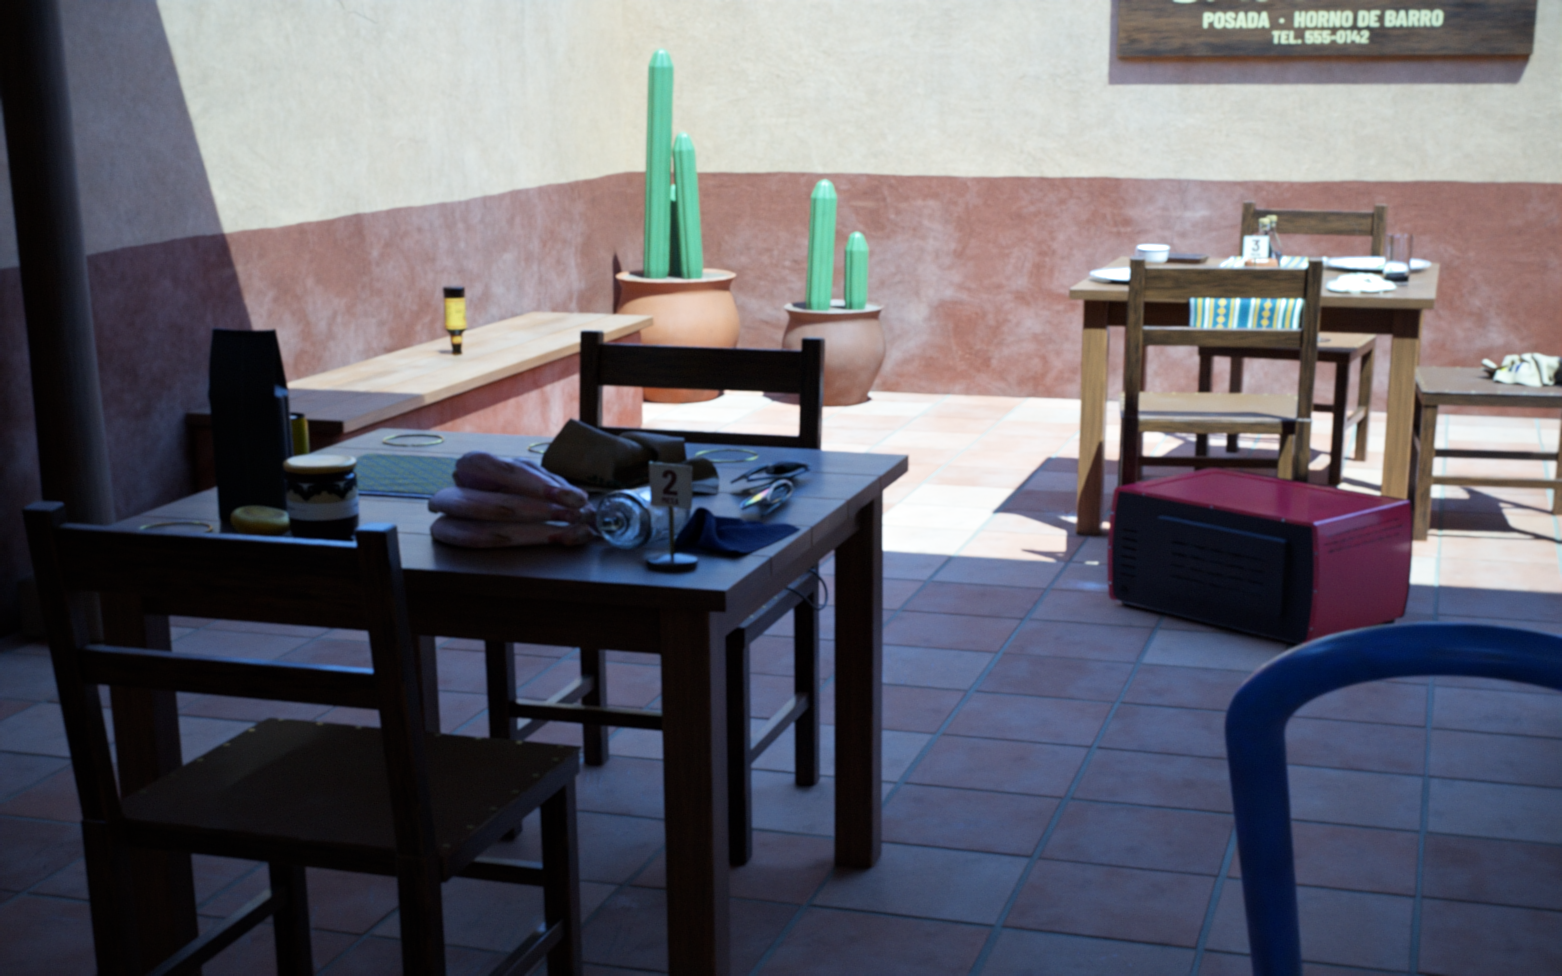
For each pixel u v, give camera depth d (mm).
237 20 5297
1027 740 3876
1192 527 4572
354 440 3312
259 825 2382
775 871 3271
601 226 7661
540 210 7139
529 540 2586
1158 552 4655
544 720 3341
